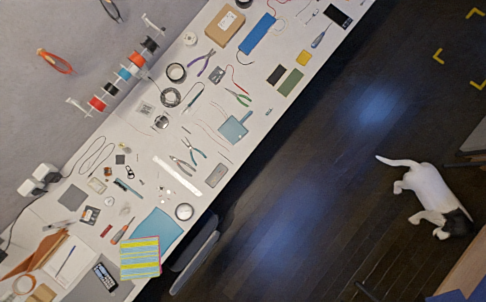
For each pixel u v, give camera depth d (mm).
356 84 2379
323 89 2375
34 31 922
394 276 2228
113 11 1129
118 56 1332
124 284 1506
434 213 2029
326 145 2328
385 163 2315
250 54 1634
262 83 1617
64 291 1504
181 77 1568
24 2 844
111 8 1111
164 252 1522
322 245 2249
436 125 2346
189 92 1611
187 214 1535
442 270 2235
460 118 2352
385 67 2394
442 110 2359
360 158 2318
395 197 2288
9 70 943
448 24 2431
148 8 1285
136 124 1592
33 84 1051
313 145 2328
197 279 2222
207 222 1808
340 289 2217
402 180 2151
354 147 2327
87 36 1105
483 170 2308
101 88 1387
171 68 1597
